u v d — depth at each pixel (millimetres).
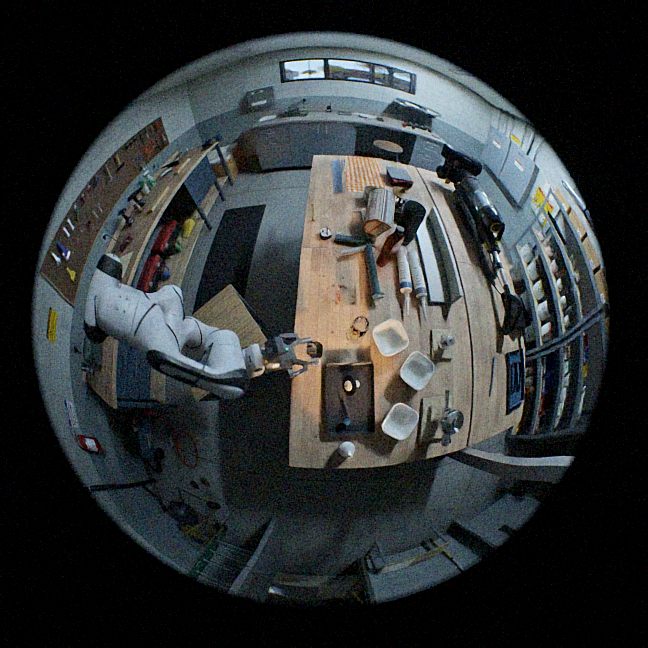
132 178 930
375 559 787
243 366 474
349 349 783
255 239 2025
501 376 712
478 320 801
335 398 728
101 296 220
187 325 671
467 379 725
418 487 1275
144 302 312
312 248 916
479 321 799
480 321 799
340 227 951
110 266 256
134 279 1552
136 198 1070
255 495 1298
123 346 936
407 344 714
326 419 681
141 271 1656
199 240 2080
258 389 1602
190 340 672
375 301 836
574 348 477
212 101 1052
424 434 656
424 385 669
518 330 774
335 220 966
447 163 884
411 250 855
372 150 2397
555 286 797
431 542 779
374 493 1295
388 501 1252
